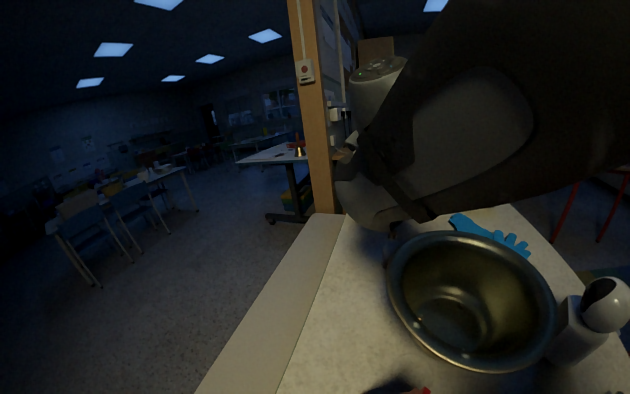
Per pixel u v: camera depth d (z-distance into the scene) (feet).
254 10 7.666
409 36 12.695
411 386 0.631
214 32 8.906
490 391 0.510
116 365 1.891
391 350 0.800
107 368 1.780
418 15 9.308
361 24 10.405
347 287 1.200
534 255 1.112
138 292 3.534
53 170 8.175
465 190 0.194
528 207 5.041
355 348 0.836
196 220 6.830
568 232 3.572
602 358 0.337
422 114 0.186
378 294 1.120
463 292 0.935
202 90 20.200
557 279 0.866
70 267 4.131
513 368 0.341
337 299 1.124
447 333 0.787
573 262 2.742
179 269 4.327
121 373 1.798
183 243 5.431
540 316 0.457
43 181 7.413
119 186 4.653
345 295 1.145
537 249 1.153
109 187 4.665
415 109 0.192
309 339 0.903
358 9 8.701
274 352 1.526
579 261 2.690
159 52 8.906
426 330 0.541
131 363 2.015
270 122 19.795
